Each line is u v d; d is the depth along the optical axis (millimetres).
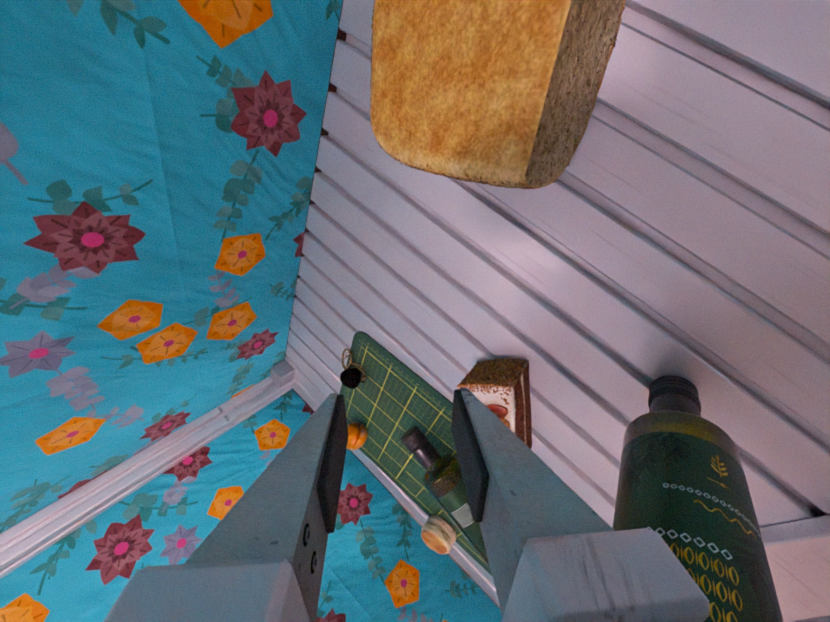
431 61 194
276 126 317
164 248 314
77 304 286
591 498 356
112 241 274
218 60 245
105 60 199
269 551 51
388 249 377
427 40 192
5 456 330
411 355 440
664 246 233
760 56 165
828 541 223
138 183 260
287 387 706
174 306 371
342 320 496
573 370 304
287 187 380
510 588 58
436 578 584
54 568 418
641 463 179
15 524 405
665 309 239
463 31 175
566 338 295
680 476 160
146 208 277
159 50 215
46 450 366
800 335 209
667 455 173
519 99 166
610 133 215
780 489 245
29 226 225
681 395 233
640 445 191
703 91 182
